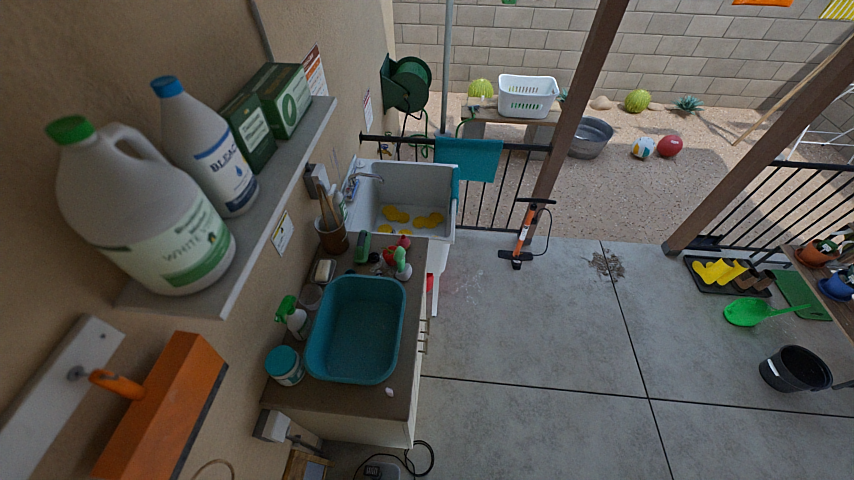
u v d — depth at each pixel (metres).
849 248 2.266
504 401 1.899
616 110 3.949
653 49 3.599
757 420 1.834
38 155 0.446
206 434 0.834
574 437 1.784
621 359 2.054
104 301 0.552
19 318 0.438
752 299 2.037
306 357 1.028
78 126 0.386
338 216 1.404
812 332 2.165
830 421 1.829
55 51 0.455
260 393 1.086
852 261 2.417
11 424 0.422
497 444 1.763
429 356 2.064
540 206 2.301
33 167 0.441
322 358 1.131
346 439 1.650
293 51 1.129
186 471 0.772
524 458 1.723
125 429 0.547
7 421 0.419
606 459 1.720
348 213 1.669
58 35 0.457
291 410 1.166
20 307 0.439
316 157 1.399
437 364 2.033
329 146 1.540
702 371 2.006
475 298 2.325
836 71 1.487
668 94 3.955
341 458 1.721
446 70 3.049
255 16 0.879
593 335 2.153
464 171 2.130
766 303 2.101
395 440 1.500
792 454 1.730
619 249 2.605
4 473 0.417
